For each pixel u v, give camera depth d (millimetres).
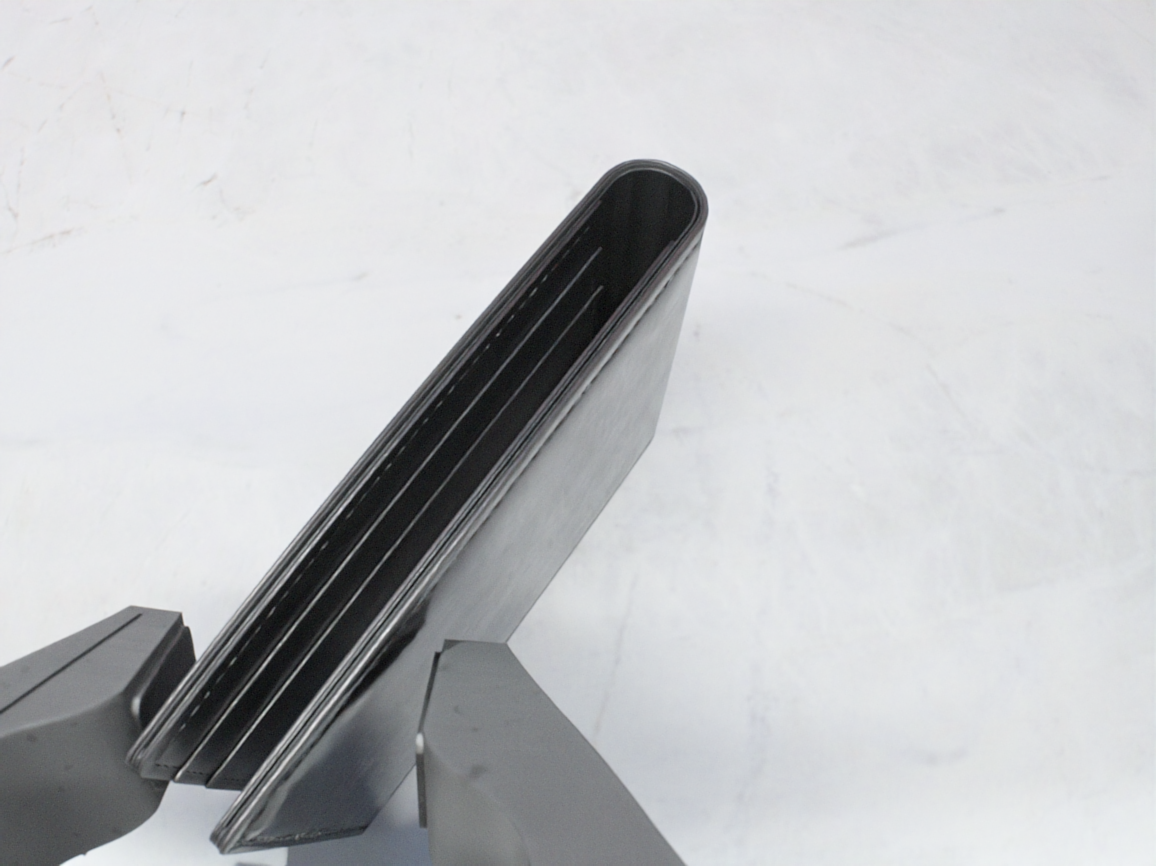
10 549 180
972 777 159
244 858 153
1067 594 175
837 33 249
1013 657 169
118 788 93
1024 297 208
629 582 178
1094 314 206
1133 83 248
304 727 93
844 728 165
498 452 142
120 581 177
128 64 247
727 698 168
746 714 166
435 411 112
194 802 157
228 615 175
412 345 202
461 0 254
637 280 152
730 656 171
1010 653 170
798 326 204
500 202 219
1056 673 167
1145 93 246
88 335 204
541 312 126
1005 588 176
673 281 121
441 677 103
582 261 129
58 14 263
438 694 99
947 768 160
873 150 228
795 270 211
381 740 120
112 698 90
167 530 182
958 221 218
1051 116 238
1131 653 168
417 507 124
